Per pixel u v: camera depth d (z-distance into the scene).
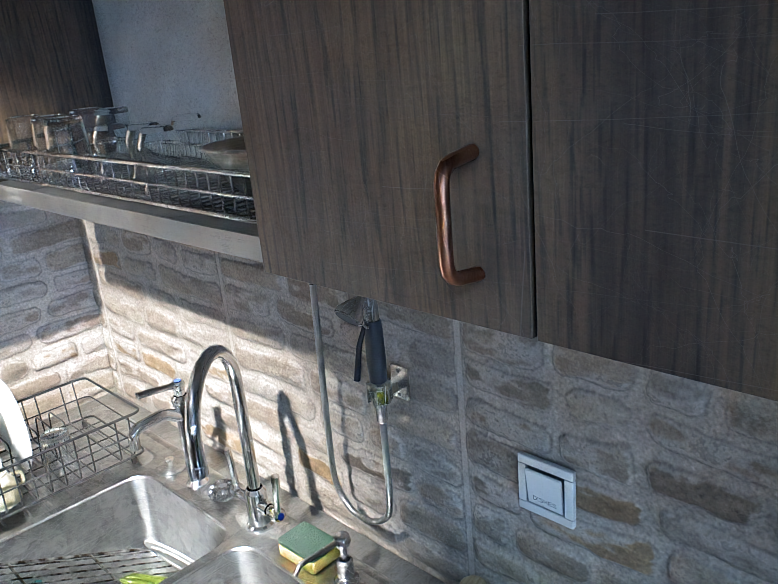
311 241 0.674
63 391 1.905
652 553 0.881
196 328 1.562
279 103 0.648
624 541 0.902
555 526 0.976
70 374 1.906
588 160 0.449
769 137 0.373
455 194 0.534
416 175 0.556
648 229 0.435
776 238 0.385
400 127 0.553
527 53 0.462
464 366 1.019
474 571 1.137
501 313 0.536
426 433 1.111
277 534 1.335
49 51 1.391
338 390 1.245
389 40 0.535
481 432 1.032
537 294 0.507
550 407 0.930
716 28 0.376
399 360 1.115
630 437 0.858
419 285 0.589
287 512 1.400
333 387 1.251
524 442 0.972
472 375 1.009
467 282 0.524
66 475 1.509
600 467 0.894
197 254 1.460
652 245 0.436
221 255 1.400
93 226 1.794
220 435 1.625
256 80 0.661
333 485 1.354
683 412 0.795
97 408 1.896
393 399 1.155
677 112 0.402
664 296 0.440
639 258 0.444
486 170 0.507
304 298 1.243
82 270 1.884
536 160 0.476
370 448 1.238
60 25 1.397
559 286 0.492
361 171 0.598
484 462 1.038
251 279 1.338
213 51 1.191
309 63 0.604
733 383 0.425
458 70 0.499
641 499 0.873
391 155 0.568
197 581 1.267
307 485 1.417
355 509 1.234
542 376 0.925
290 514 1.393
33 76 1.378
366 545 1.287
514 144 0.485
